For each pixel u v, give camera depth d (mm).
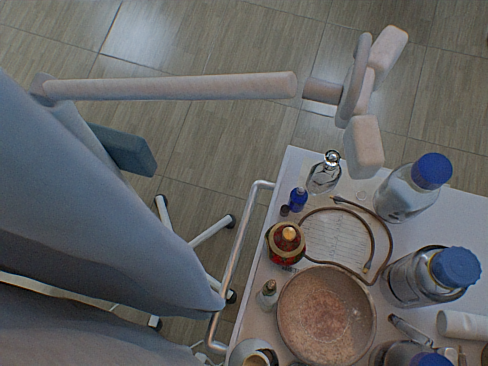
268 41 1980
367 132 374
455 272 593
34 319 402
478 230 836
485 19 2030
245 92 423
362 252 817
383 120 1864
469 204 852
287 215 832
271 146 1817
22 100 142
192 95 453
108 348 300
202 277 405
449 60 1962
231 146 1813
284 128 1844
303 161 873
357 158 370
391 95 1903
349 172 394
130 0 2032
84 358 256
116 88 493
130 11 2014
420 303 686
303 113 1869
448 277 591
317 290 771
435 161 675
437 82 1926
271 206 822
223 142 1818
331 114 1869
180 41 1971
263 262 808
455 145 1832
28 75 1896
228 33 1990
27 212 179
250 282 776
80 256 270
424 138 1840
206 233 1607
